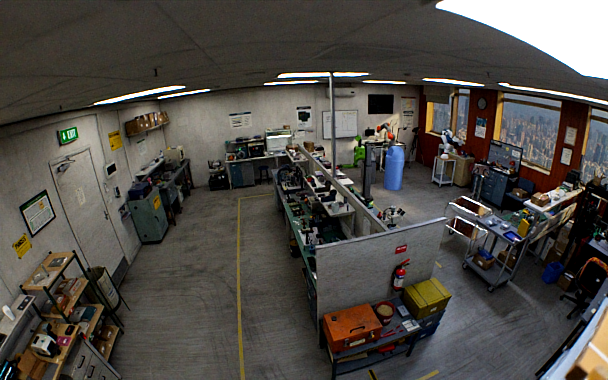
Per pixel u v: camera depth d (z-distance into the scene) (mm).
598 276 1364
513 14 357
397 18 593
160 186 4354
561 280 2160
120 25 411
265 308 2734
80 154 2431
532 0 259
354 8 533
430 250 2082
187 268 3418
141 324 2346
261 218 4852
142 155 4508
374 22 648
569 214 2566
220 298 2876
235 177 6265
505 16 384
